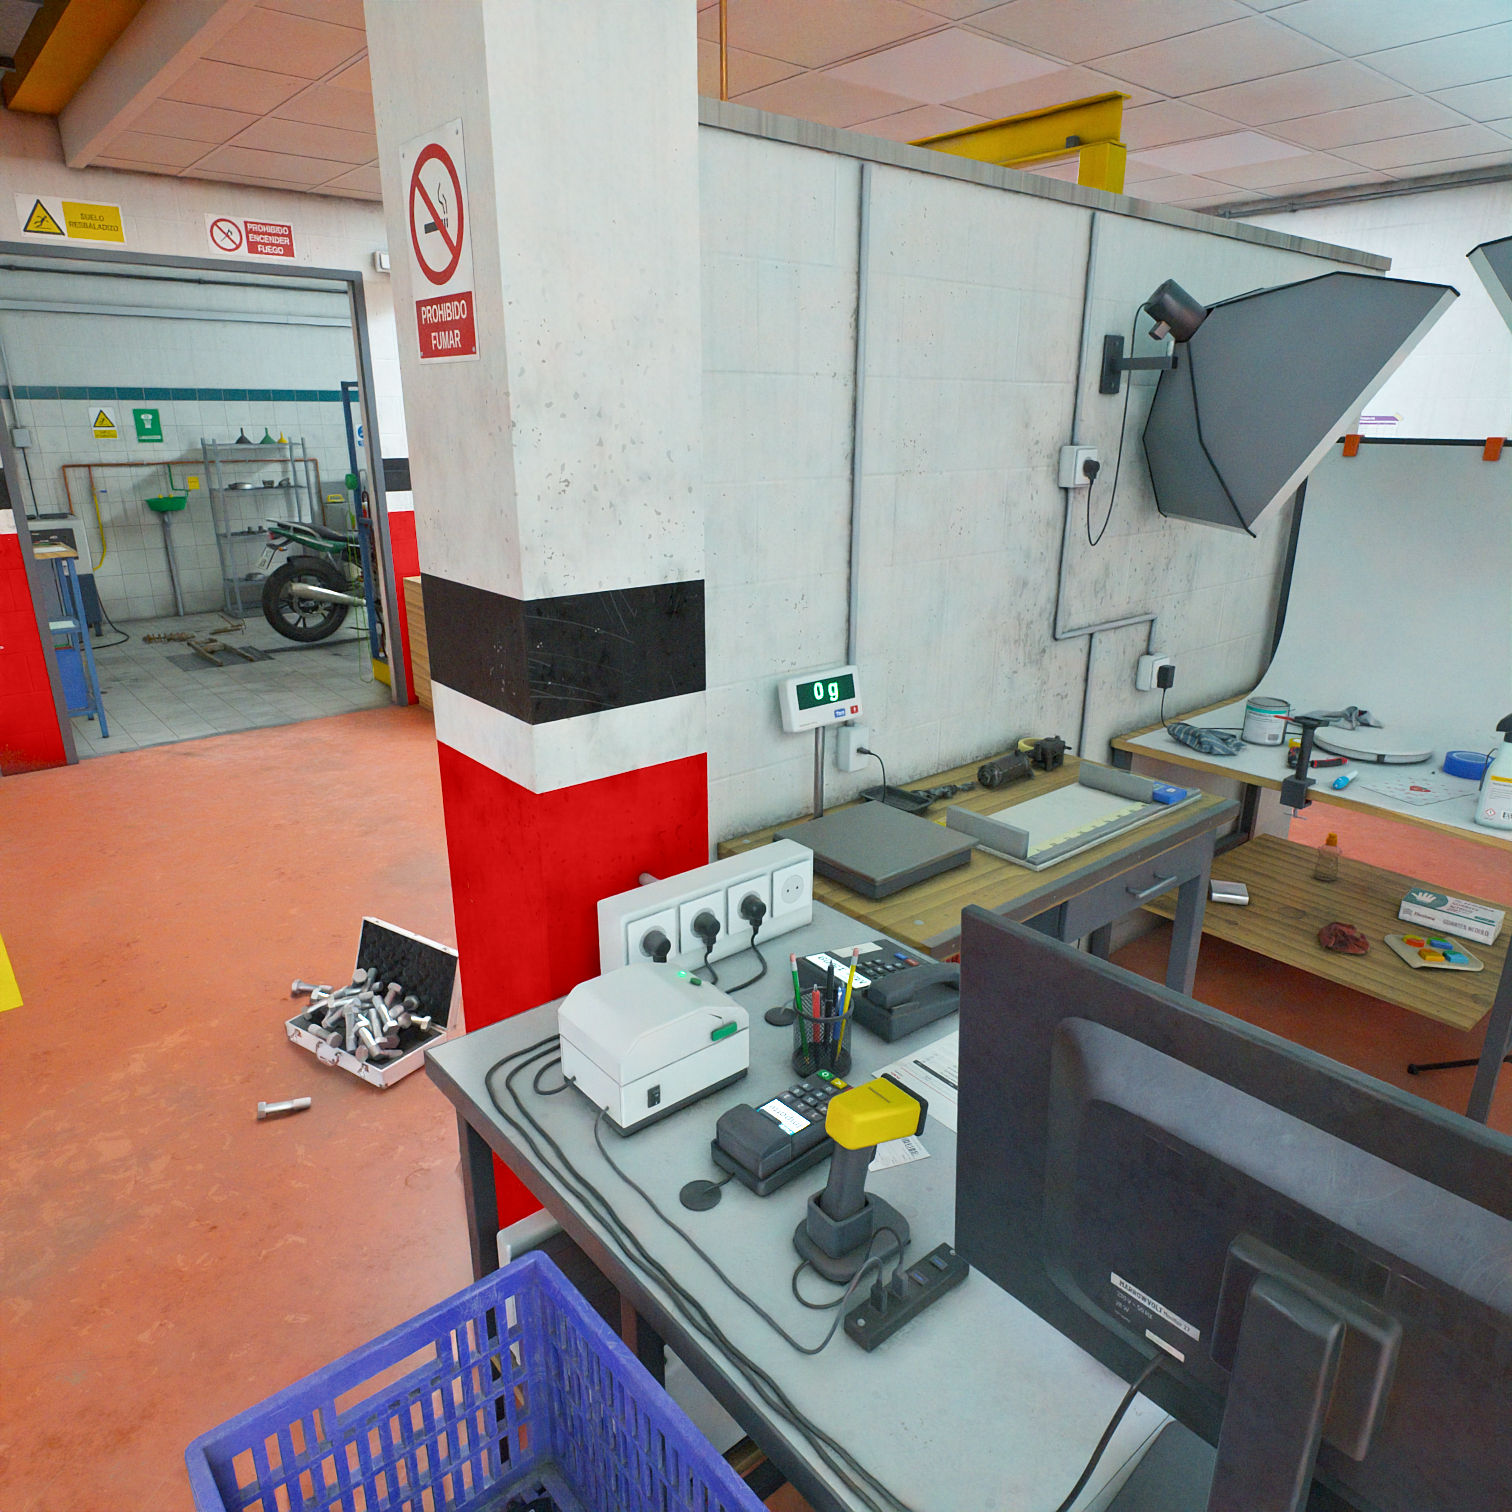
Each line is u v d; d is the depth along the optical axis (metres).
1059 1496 0.865
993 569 2.609
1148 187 5.234
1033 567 2.715
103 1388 1.946
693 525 1.682
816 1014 1.371
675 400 1.604
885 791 2.358
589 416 1.516
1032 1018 0.811
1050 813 2.358
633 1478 1.021
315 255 5.507
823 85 3.614
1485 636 3.183
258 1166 2.517
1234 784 3.828
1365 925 3.144
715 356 1.927
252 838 4.441
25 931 3.645
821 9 2.925
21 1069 2.884
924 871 2.025
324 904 3.851
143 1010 3.169
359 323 5.724
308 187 5.296
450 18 1.352
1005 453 2.531
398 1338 1.011
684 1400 1.347
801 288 2.016
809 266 2.016
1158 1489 0.858
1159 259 2.746
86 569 8.164
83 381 8.341
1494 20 2.992
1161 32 3.094
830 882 2.038
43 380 8.175
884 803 2.383
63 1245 2.278
